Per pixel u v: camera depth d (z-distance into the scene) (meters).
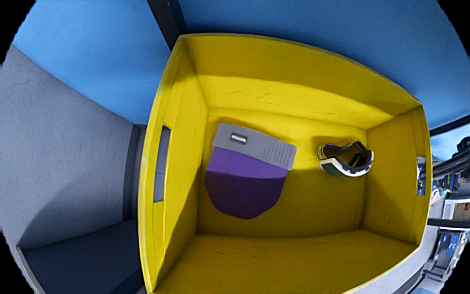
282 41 0.174
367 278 0.120
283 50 0.189
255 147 0.368
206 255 0.255
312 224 0.379
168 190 0.200
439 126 0.227
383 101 0.237
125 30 0.180
